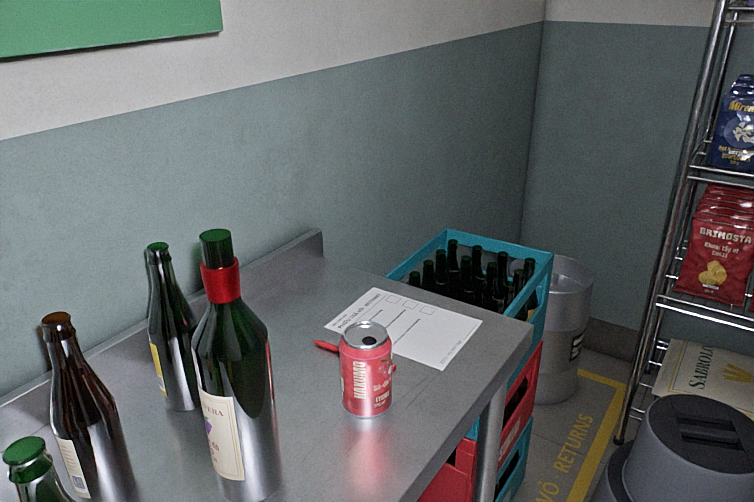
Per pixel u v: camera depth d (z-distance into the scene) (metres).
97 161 0.725
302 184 1.071
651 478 1.322
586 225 2.082
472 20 1.476
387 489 0.631
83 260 0.742
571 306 1.816
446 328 0.910
